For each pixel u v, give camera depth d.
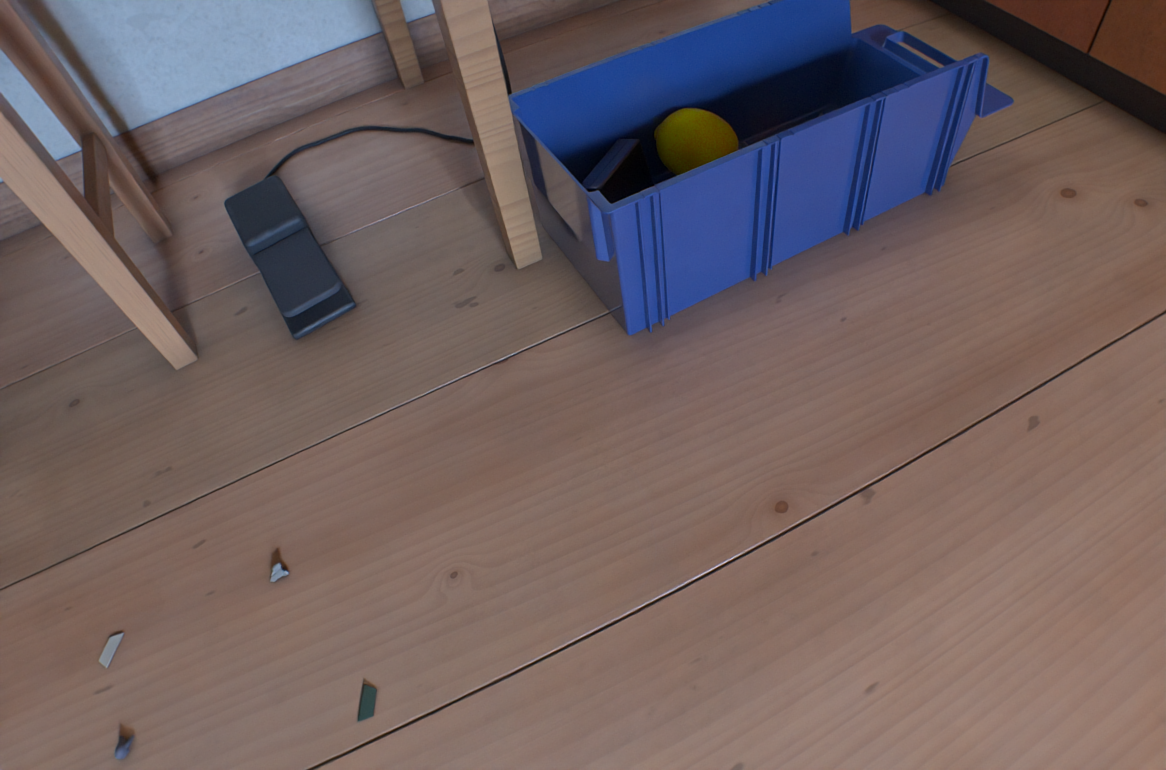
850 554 0.550
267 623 0.571
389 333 0.745
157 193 0.967
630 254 0.621
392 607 0.569
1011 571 0.523
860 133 0.652
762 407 0.639
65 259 0.906
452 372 0.704
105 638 0.577
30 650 0.578
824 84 0.861
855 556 0.548
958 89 0.665
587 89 0.716
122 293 0.663
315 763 0.502
